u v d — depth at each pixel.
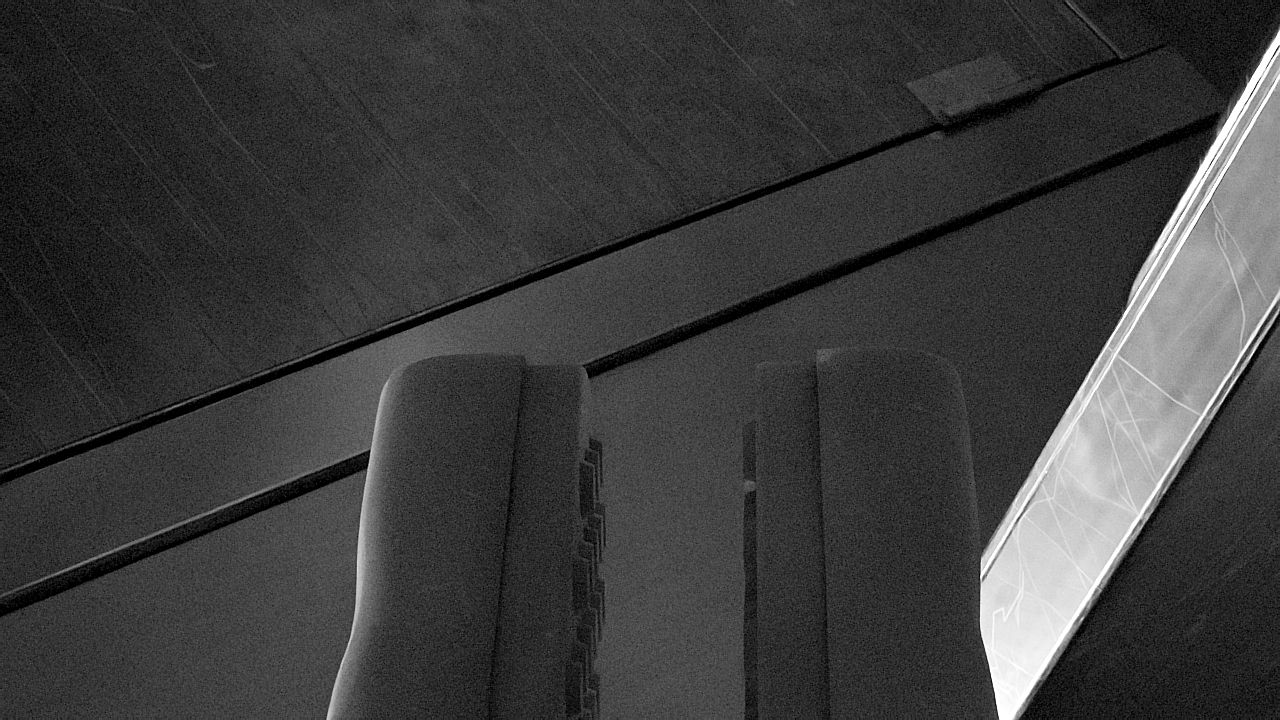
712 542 1.064
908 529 0.158
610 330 1.107
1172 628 0.494
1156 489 0.440
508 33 1.196
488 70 1.179
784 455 0.164
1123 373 0.438
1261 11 1.441
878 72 1.246
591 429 0.178
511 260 1.116
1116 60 1.304
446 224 1.118
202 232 1.081
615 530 1.054
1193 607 0.493
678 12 1.235
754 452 0.169
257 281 1.073
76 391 1.017
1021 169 1.233
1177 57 1.312
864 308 1.162
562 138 1.166
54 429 1.004
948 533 0.159
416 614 0.153
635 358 1.114
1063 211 1.232
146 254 1.066
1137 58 1.303
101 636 0.963
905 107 1.237
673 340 1.123
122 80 1.119
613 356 1.102
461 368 0.171
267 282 1.074
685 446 1.089
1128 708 0.514
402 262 1.100
